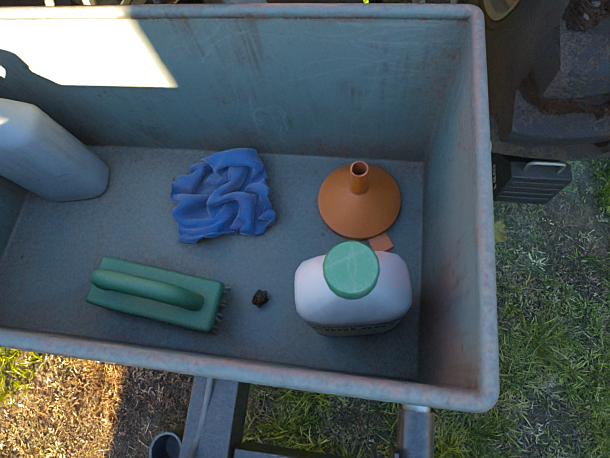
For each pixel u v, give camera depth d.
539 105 0.658
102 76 0.445
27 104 0.445
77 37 0.390
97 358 0.243
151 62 0.413
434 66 0.371
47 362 1.088
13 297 0.533
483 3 1.025
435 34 0.336
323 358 0.465
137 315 0.467
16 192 0.570
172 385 1.028
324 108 0.454
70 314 0.516
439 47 0.349
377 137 0.498
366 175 0.441
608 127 0.615
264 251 0.519
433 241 0.419
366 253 0.277
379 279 0.305
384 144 0.511
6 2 0.699
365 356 0.461
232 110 0.480
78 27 0.377
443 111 0.416
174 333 0.493
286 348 0.473
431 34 0.336
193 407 0.602
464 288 0.275
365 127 0.480
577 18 0.503
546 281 1.022
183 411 0.990
